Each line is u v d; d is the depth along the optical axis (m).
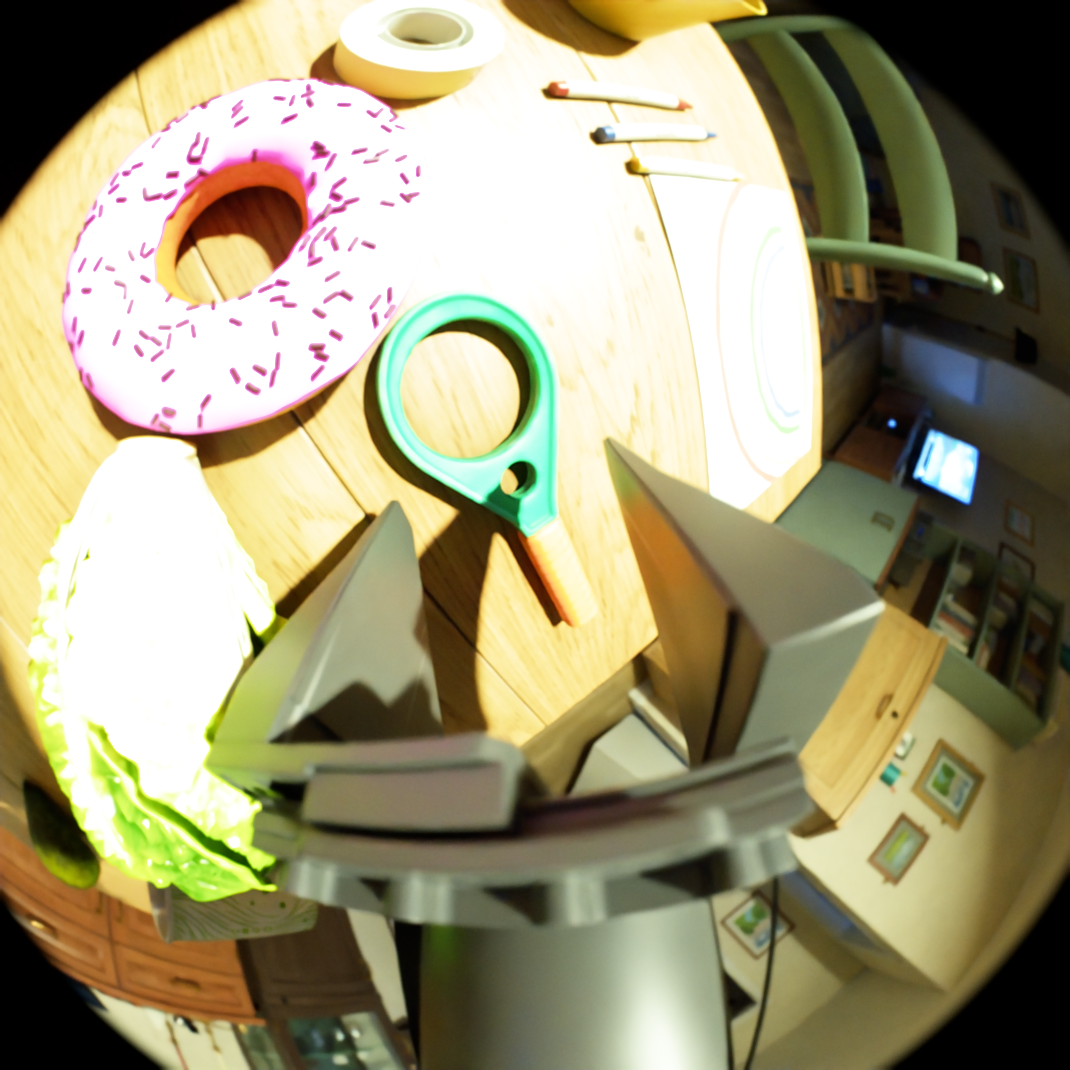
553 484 0.140
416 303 0.100
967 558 1.105
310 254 0.056
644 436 0.168
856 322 1.628
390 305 0.075
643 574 0.096
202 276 0.062
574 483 0.161
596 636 0.216
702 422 0.184
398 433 0.106
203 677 0.062
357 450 0.113
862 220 0.194
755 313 0.167
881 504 1.479
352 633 0.075
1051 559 0.767
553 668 0.210
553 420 0.129
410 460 0.123
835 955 0.902
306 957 0.787
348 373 0.101
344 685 0.068
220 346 0.056
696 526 0.059
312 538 0.117
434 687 0.105
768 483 0.244
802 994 0.791
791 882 1.396
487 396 0.126
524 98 0.070
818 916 1.129
